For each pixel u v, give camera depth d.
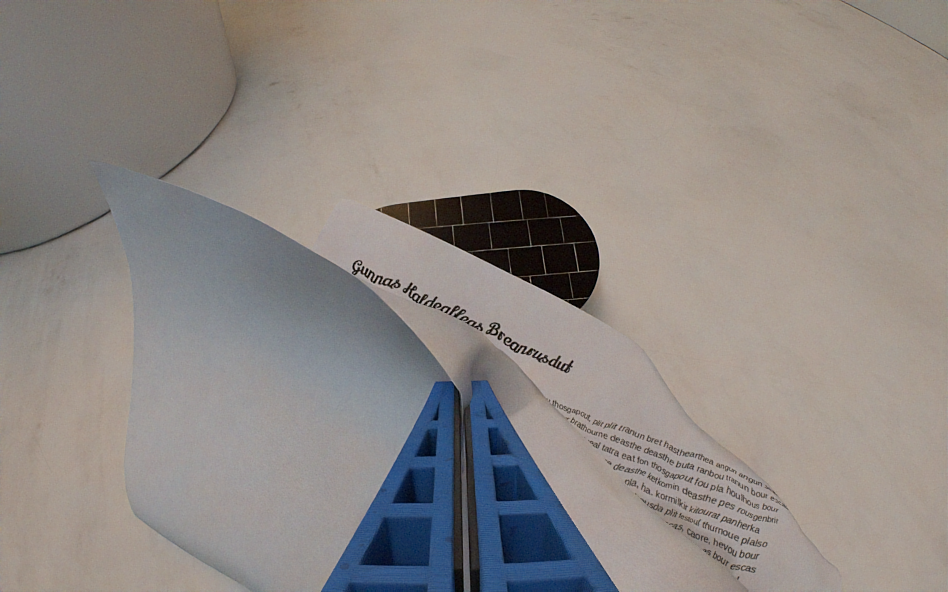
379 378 0.145
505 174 0.293
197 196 0.116
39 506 0.179
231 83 0.358
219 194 0.296
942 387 0.194
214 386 0.155
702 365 0.211
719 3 0.462
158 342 0.156
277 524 0.144
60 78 0.227
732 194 0.278
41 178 0.251
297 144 0.323
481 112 0.335
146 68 0.266
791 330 0.219
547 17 0.432
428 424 0.095
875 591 0.146
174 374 0.157
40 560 0.164
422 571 0.058
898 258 0.244
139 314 0.155
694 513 0.159
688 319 0.226
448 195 0.284
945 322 0.216
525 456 0.083
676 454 0.168
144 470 0.156
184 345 0.155
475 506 0.072
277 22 0.459
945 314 0.219
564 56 0.383
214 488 0.150
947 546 0.151
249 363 0.152
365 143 0.318
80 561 0.166
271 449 0.150
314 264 0.115
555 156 0.302
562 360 0.194
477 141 0.314
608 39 0.402
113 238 0.278
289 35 0.435
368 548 0.063
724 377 0.207
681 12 0.443
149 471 0.156
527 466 0.080
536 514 0.069
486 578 0.057
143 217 0.134
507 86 0.355
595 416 0.183
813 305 0.227
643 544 0.105
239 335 0.150
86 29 0.224
